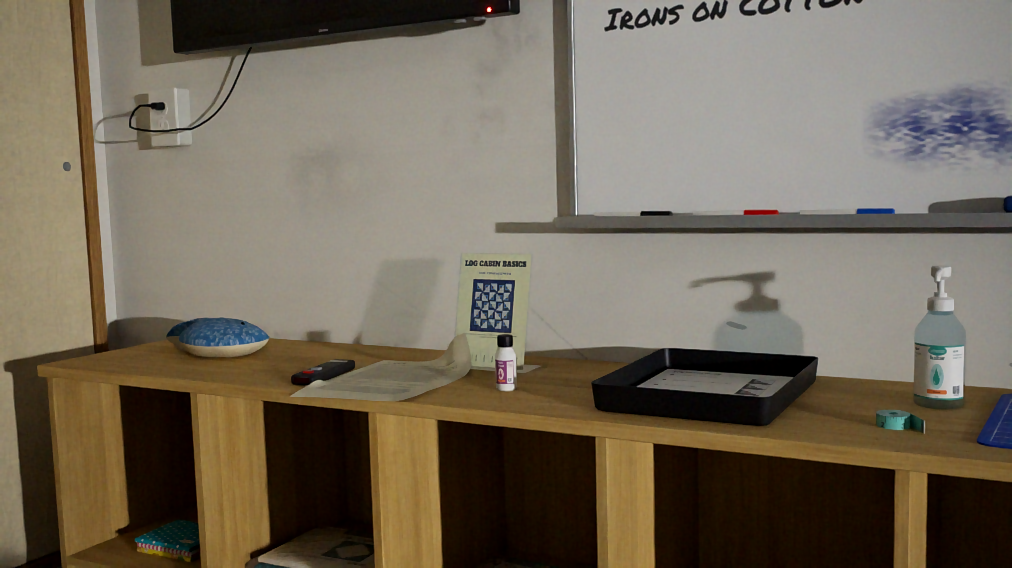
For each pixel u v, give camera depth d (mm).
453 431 1692
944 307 1312
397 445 1545
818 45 1498
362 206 1962
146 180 2250
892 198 1470
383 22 1791
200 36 2010
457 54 1821
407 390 1532
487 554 1808
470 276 1705
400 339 1952
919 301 1480
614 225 1619
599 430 1304
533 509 1834
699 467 1667
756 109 1553
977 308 1442
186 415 2155
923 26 1425
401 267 1932
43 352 2143
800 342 1572
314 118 1997
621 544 1369
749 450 1208
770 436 1206
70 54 2183
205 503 1701
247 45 1972
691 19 1588
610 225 1623
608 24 1657
